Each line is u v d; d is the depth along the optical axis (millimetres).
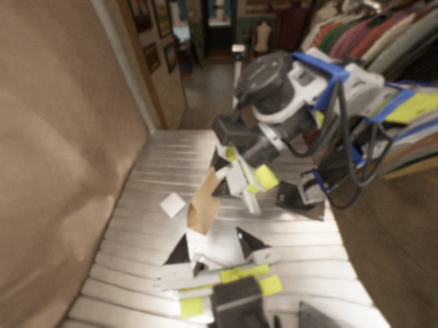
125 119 683
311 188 418
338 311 334
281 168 666
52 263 336
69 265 376
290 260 435
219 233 511
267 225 512
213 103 2760
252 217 537
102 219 531
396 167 897
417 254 1033
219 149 290
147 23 1157
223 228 521
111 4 653
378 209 1255
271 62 145
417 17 673
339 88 122
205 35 4194
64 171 388
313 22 2151
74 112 412
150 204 603
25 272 294
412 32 576
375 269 980
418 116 187
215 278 166
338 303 342
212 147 799
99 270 438
